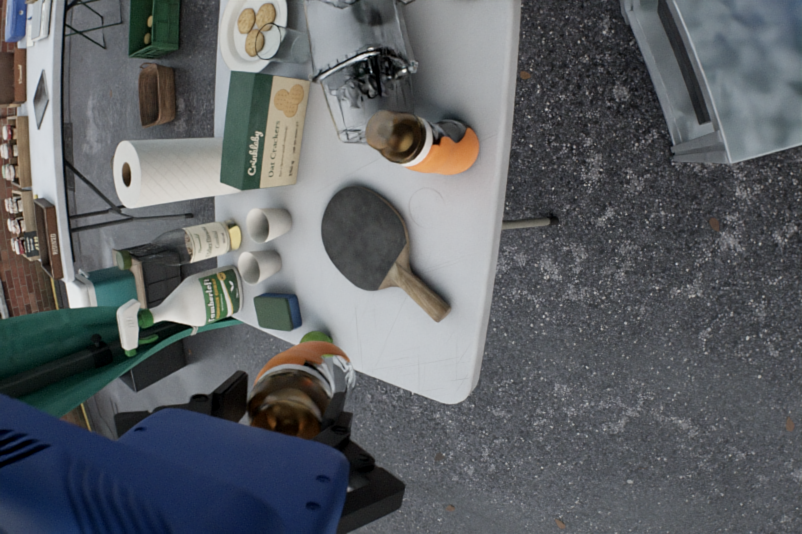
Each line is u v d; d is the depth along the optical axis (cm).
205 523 5.9
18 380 66.1
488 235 56.5
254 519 6.6
